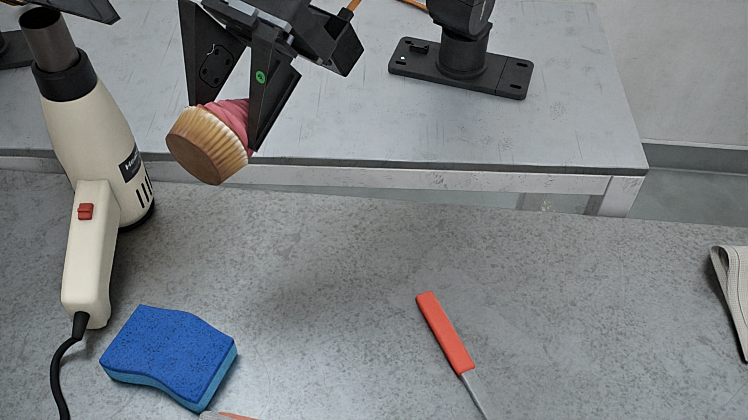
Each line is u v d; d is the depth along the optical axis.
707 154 1.962
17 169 0.822
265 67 0.473
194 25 0.497
